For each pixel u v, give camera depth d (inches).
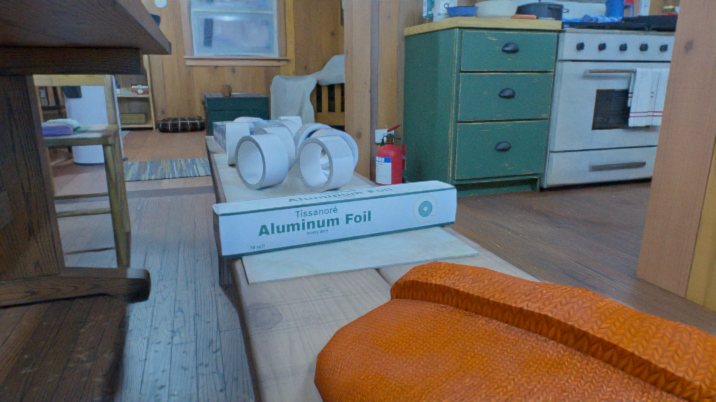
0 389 40.01
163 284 60.04
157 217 88.26
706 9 50.98
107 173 62.48
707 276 53.22
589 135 104.33
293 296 17.30
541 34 95.74
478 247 22.25
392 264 20.03
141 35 34.82
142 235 78.36
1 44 45.52
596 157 106.44
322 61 254.43
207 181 118.10
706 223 52.84
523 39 94.72
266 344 14.22
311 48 250.88
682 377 10.83
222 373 42.13
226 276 59.44
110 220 86.50
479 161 98.34
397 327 13.57
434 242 22.56
